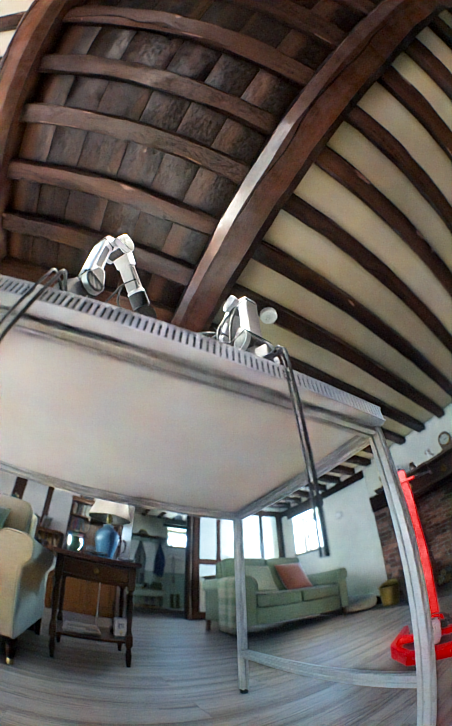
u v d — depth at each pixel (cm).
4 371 47.5
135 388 54.0
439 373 221.3
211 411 60.7
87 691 52.2
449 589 185.0
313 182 113.4
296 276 153.1
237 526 118.2
